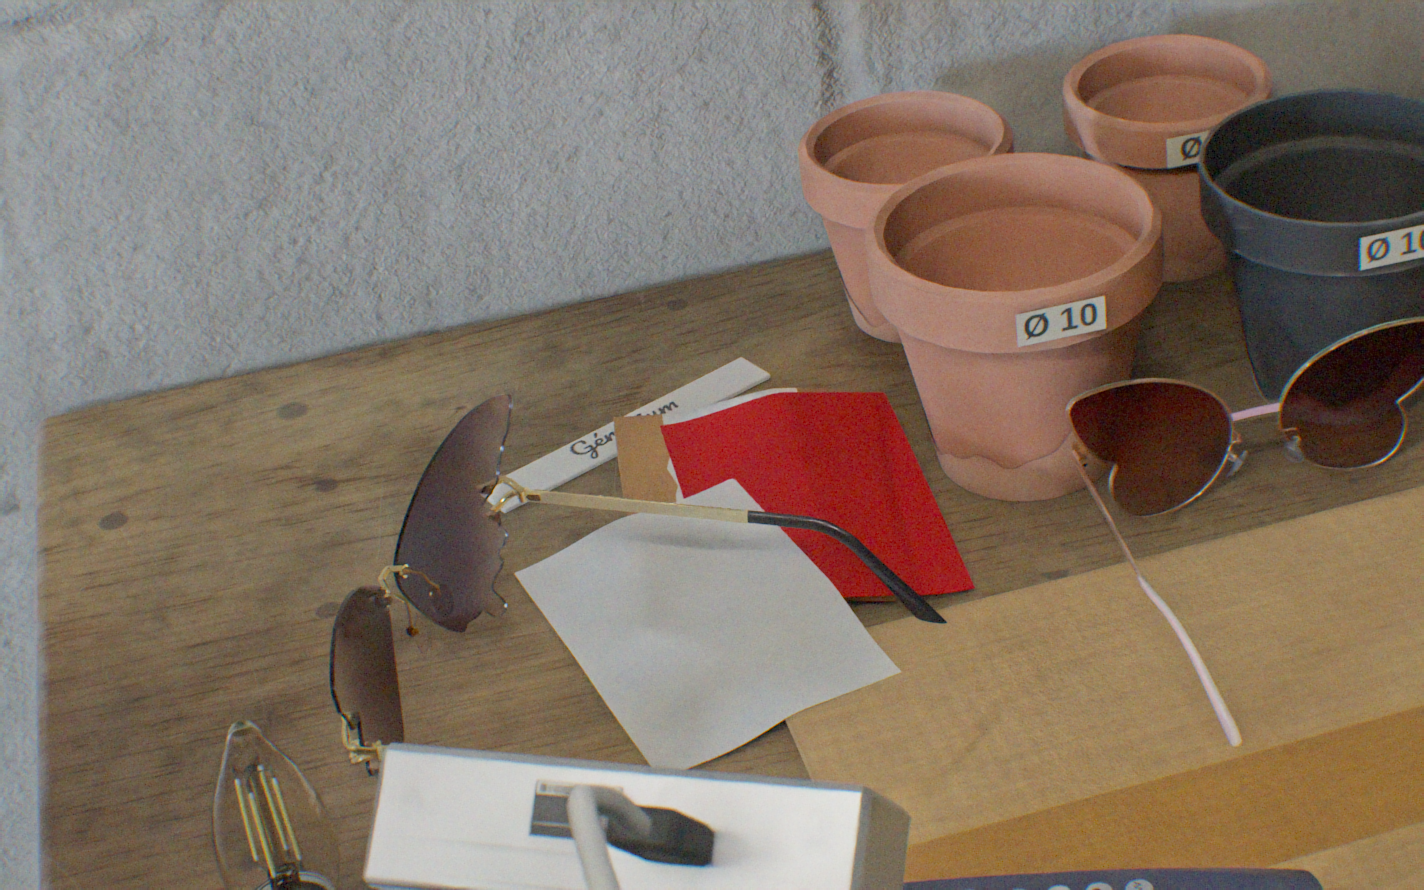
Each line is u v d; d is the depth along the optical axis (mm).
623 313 1085
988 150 1037
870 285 936
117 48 1010
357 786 862
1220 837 788
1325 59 1118
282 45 1023
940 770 827
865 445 980
